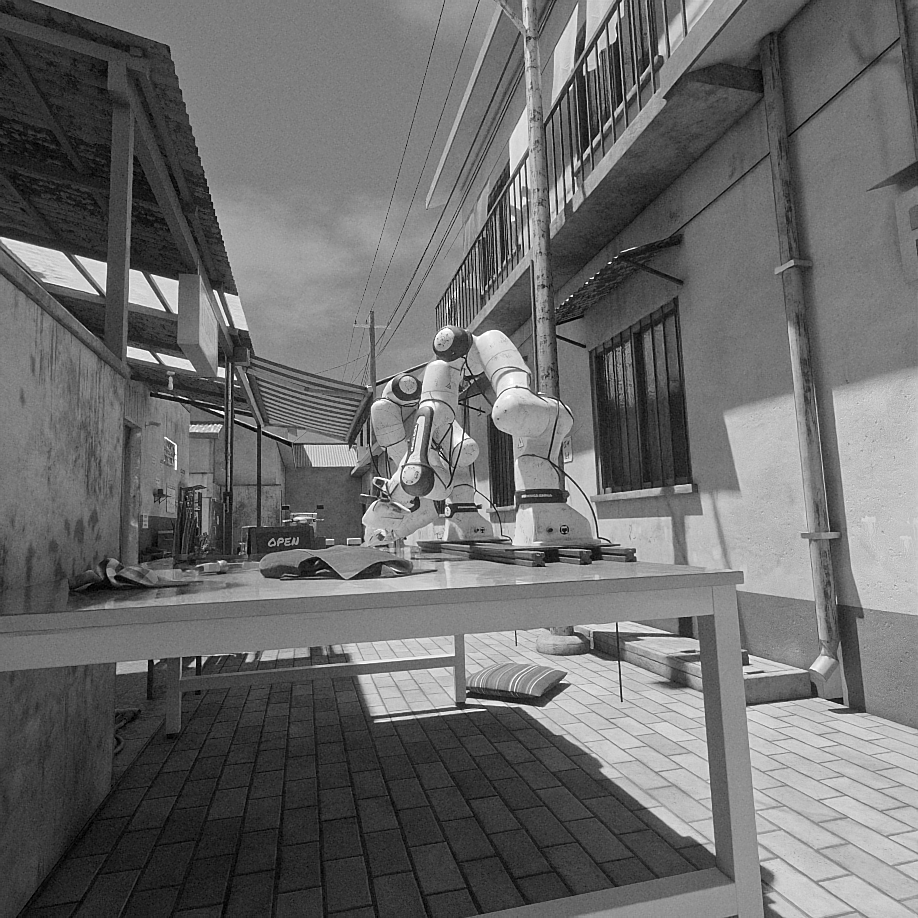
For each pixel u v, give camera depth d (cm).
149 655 79.9
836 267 257.1
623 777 190.5
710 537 337.4
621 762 202.3
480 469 777.3
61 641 77.6
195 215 327.1
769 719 240.1
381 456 1772.1
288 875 142.4
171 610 80.3
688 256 356.0
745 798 98.8
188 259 357.6
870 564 242.1
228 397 552.8
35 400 139.6
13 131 296.2
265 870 144.8
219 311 467.1
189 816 173.8
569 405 516.1
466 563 147.2
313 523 1139.7
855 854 143.3
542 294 405.2
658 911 92.8
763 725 233.4
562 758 207.4
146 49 225.0
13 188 343.5
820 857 142.5
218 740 236.8
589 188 380.9
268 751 223.2
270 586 102.7
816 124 266.9
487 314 593.1
